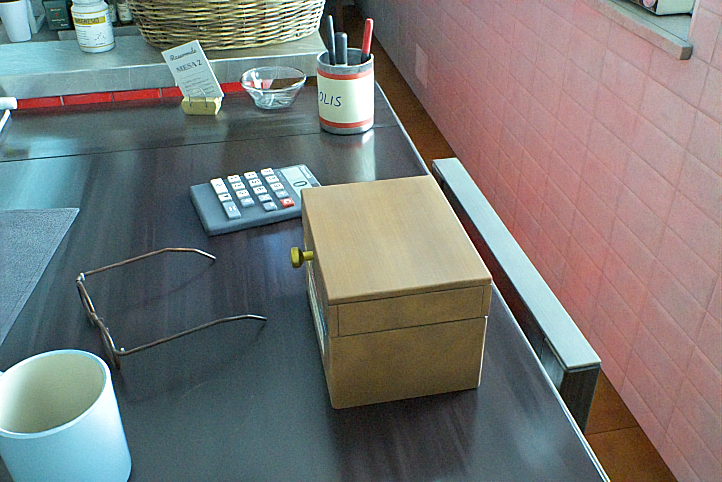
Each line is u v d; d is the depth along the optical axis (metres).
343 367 0.545
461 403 0.575
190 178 0.897
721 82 1.480
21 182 0.891
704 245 1.598
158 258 0.750
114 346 0.589
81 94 1.100
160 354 0.626
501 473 0.517
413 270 0.533
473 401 0.576
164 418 0.564
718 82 1.490
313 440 0.544
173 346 0.635
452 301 0.530
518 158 2.610
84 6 1.098
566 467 0.521
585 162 2.108
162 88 1.119
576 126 2.135
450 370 0.570
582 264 2.200
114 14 2.257
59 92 1.085
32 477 0.456
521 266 0.749
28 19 2.189
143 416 0.566
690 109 1.592
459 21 3.089
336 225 0.587
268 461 0.528
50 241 0.777
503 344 0.633
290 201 0.810
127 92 1.111
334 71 0.948
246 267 0.735
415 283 0.520
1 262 0.744
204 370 0.609
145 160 0.939
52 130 1.021
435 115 3.629
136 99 1.115
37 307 0.682
